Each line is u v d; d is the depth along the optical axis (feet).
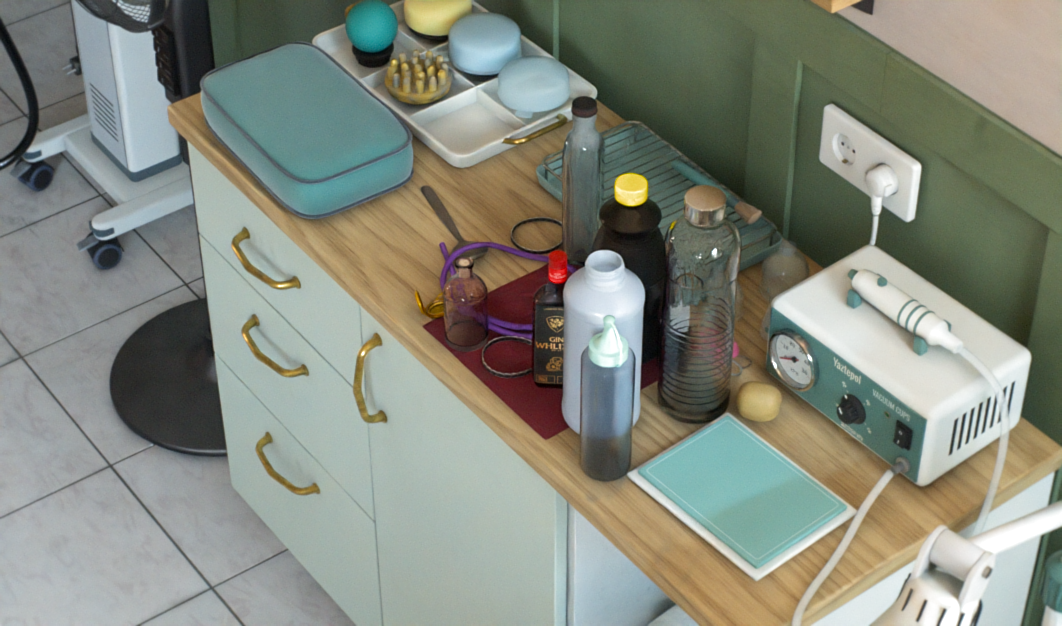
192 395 11.521
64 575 10.662
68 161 13.439
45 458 11.327
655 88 9.127
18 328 12.165
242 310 9.674
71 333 12.129
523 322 8.141
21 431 11.492
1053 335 7.536
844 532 7.265
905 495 7.399
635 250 7.614
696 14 8.666
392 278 8.360
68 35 14.583
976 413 7.343
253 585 10.609
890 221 8.126
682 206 8.688
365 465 9.155
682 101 8.994
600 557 8.063
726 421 7.635
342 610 10.476
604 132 8.913
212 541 10.847
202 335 11.888
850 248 8.406
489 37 9.308
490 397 7.819
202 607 10.494
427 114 9.135
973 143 7.502
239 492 10.715
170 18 10.200
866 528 7.278
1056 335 7.522
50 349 12.020
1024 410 7.831
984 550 5.776
